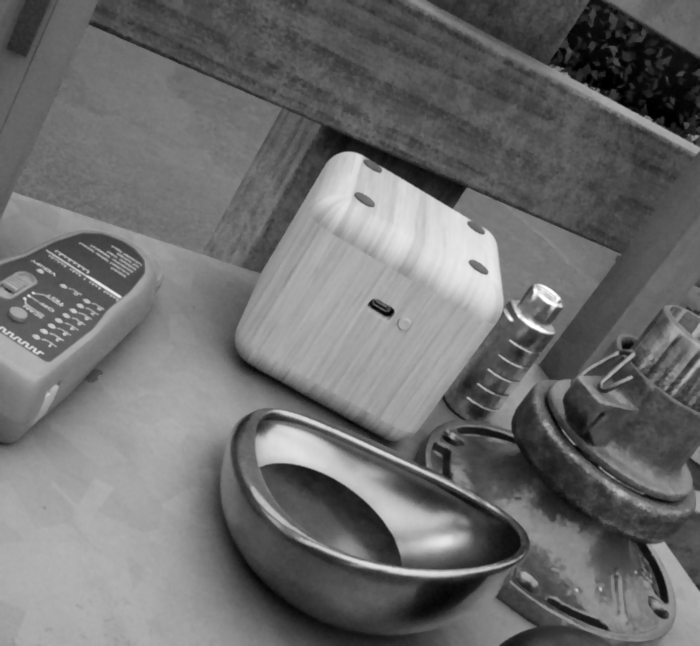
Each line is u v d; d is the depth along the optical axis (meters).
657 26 0.560
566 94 0.676
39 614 0.325
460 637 0.429
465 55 0.637
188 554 0.383
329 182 0.498
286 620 0.382
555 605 0.471
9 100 0.411
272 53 0.599
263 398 0.500
